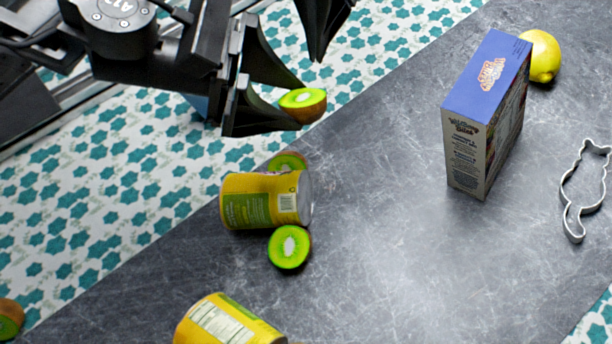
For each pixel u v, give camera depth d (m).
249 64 0.617
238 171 0.800
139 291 0.696
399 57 0.929
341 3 0.651
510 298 0.692
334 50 0.938
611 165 0.805
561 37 0.954
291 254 0.695
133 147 0.824
